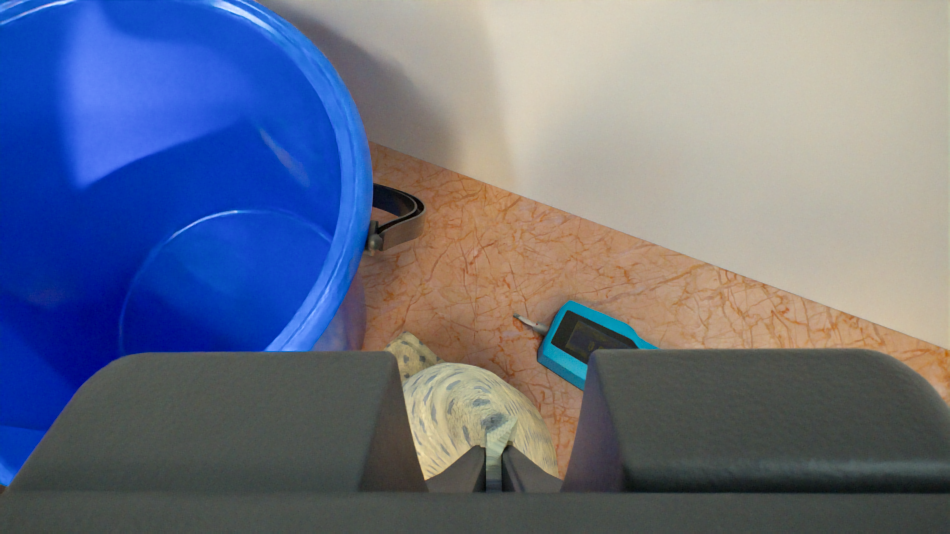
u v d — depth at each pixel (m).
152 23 0.385
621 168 0.518
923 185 0.410
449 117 0.543
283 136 0.466
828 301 0.591
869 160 0.407
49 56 0.385
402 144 0.618
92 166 0.470
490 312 0.586
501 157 0.572
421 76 0.504
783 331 0.591
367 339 0.573
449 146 0.588
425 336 0.576
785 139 0.418
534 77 0.454
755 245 0.549
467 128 0.549
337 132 0.341
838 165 0.422
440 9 0.426
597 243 0.612
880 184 0.423
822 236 0.501
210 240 0.590
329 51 0.520
